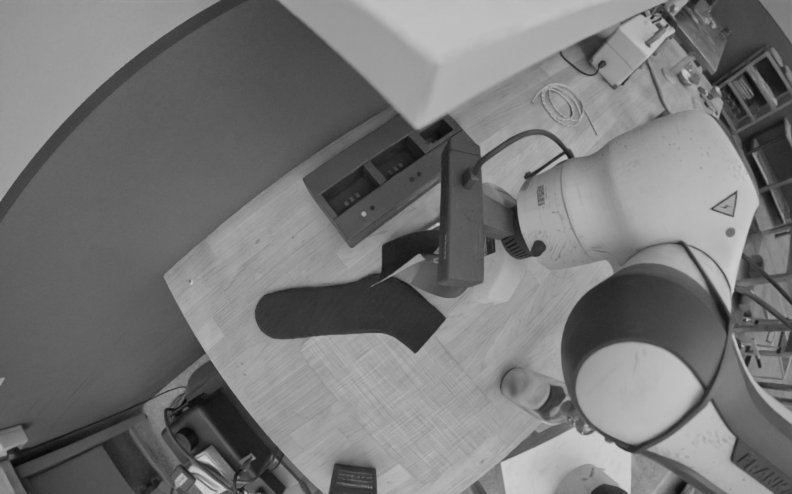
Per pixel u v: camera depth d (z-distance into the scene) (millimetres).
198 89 251
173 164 308
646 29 556
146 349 667
